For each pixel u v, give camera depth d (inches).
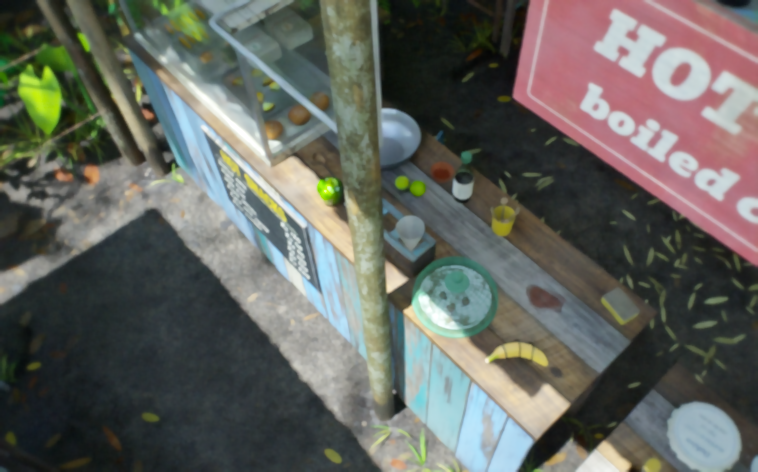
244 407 102.76
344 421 101.22
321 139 89.17
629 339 71.66
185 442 99.74
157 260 118.71
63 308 113.38
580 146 132.53
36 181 128.09
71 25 103.43
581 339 71.63
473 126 136.18
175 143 118.80
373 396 93.14
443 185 84.24
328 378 105.27
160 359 107.63
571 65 27.45
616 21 24.34
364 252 59.66
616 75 25.89
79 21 98.25
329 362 106.84
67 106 136.44
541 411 67.12
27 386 105.27
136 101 114.20
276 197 87.08
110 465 97.90
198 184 124.94
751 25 20.67
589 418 100.74
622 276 115.04
